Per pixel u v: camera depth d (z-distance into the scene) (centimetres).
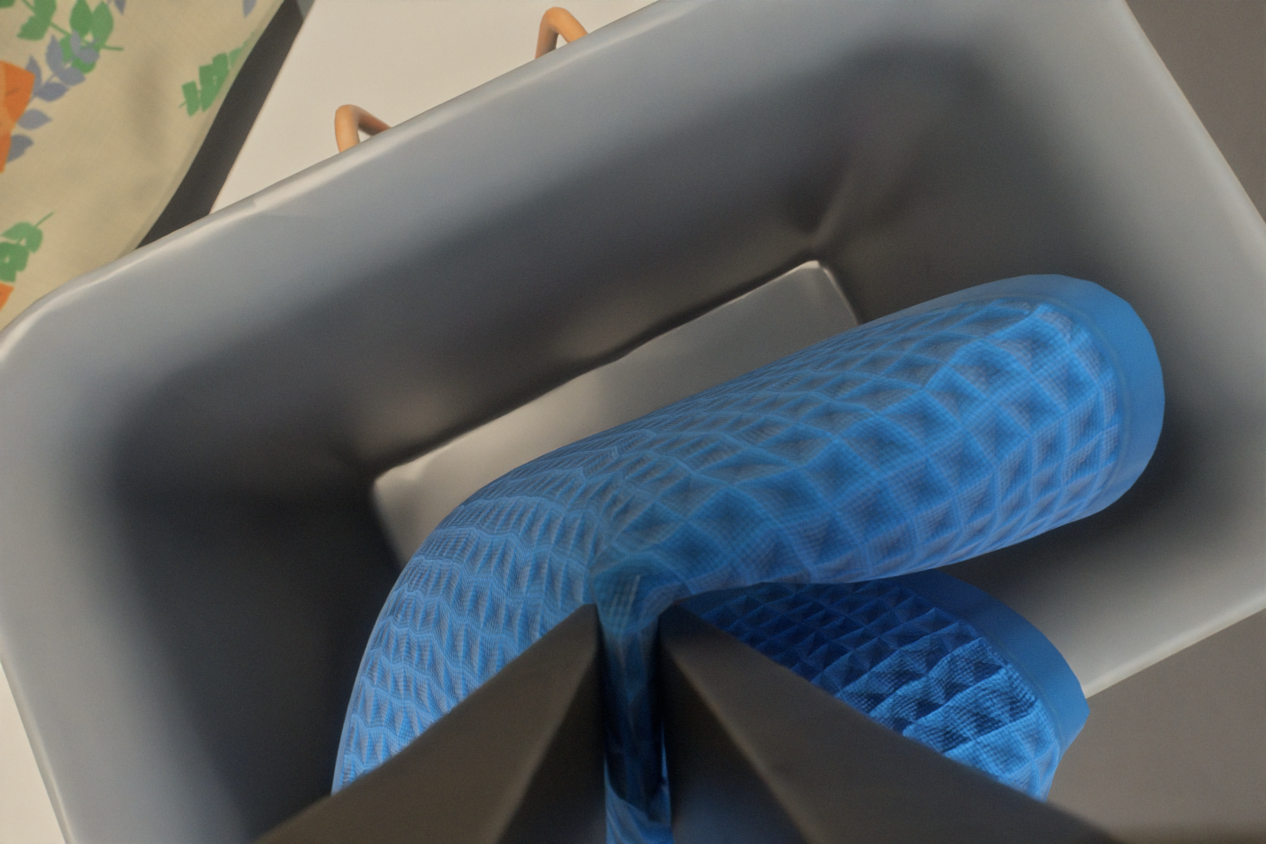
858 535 9.5
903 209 23.8
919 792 5.3
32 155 26.0
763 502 9.1
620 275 22.9
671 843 9.1
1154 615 15.2
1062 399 10.5
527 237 19.4
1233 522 15.8
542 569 11.7
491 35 31.9
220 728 17.9
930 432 9.9
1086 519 18.4
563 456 15.3
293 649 21.2
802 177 22.9
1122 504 18.1
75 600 16.7
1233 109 30.4
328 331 19.4
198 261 16.8
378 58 32.0
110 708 16.3
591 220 19.9
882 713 15.2
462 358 23.3
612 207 19.8
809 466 9.4
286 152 31.7
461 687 13.4
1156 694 28.2
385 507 29.5
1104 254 17.7
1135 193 16.7
